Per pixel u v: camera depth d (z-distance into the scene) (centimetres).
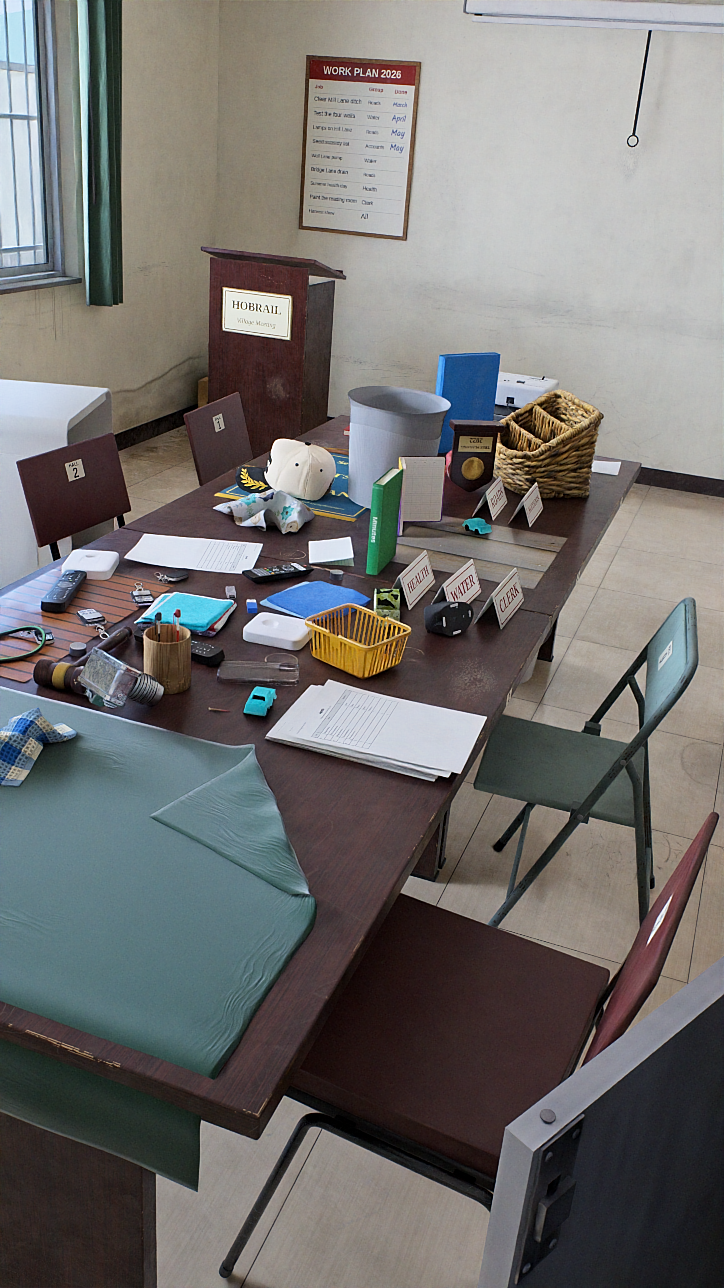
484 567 267.0
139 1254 141.7
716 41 537.1
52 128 515.9
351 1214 188.4
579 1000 170.6
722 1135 74.3
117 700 180.1
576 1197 59.2
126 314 590.6
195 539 269.7
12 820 157.5
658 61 548.8
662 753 343.6
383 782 174.4
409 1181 195.2
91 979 129.6
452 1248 183.9
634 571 494.1
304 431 555.4
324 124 616.1
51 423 315.9
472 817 302.8
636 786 226.8
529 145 583.8
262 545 270.0
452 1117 148.3
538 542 287.1
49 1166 141.5
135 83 554.6
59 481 304.8
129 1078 118.2
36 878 146.0
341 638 204.2
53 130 516.1
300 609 233.5
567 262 598.8
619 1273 69.5
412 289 633.8
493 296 619.3
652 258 583.2
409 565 243.5
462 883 275.3
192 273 647.1
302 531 281.7
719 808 316.5
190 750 178.8
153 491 549.0
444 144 598.6
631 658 407.4
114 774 170.5
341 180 624.2
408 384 655.6
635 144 559.1
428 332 639.8
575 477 322.9
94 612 222.5
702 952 258.0
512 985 172.6
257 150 635.5
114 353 587.6
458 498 318.2
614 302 598.0
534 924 262.8
